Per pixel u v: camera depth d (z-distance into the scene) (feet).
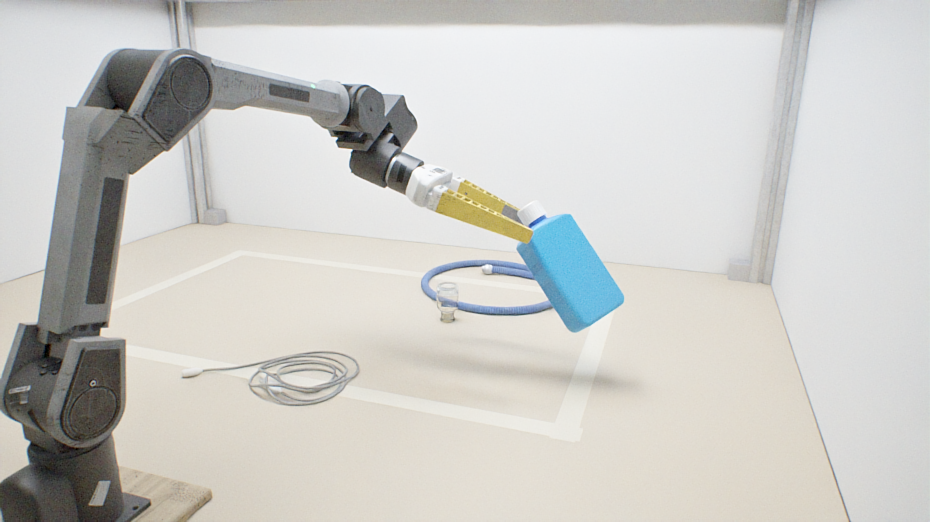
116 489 1.907
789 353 3.207
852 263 2.334
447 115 4.702
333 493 2.127
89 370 1.726
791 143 3.934
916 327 1.668
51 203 4.285
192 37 5.144
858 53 2.583
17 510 1.717
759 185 4.176
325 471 2.239
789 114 3.895
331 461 2.295
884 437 1.811
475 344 3.257
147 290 3.934
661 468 2.283
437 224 4.965
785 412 2.662
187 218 5.488
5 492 1.712
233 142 5.339
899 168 1.937
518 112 4.535
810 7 3.711
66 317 1.732
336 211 5.213
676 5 4.041
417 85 4.711
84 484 1.807
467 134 4.694
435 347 3.217
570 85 4.374
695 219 4.359
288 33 4.917
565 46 4.315
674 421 2.584
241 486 2.154
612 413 2.636
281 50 4.974
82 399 1.721
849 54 2.734
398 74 4.733
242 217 5.517
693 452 2.380
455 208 2.672
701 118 4.175
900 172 1.924
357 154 2.800
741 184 4.209
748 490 2.172
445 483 2.186
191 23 5.118
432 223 4.976
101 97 1.886
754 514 2.056
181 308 3.664
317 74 4.935
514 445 2.407
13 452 2.318
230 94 2.071
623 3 4.133
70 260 1.725
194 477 2.197
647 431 2.511
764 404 2.723
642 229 4.488
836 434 2.294
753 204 4.219
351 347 3.203
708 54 4.061
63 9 4.219
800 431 2.526
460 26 4.497
